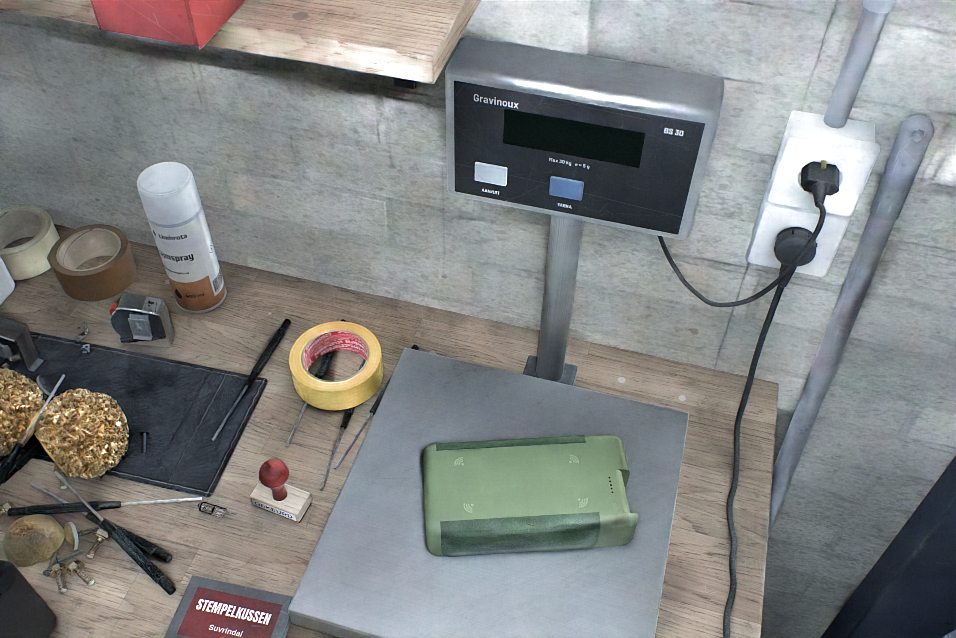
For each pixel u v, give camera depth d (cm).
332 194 107.7
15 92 110.5
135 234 124.4
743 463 101.3
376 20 61.7
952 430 106.8
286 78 96.8
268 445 102.5
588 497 81.5
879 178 85.2
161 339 110.9
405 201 105.1
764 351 106.2
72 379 108.4
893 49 75.9
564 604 79.8
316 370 109.9
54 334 113.6
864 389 106.0
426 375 97.3
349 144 101.1
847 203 83.0
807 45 77.8
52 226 120.8
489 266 109.0
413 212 106.0
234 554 93.3
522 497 81.4
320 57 61.3
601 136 74.3
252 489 98.5
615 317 109.2
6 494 97.9
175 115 105.6
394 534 84.4
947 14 72.6
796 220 86.0
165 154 110.9
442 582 81.2
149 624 88.2
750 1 76.4
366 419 104.2
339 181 105.8
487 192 82.4
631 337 110.9
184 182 102.8
